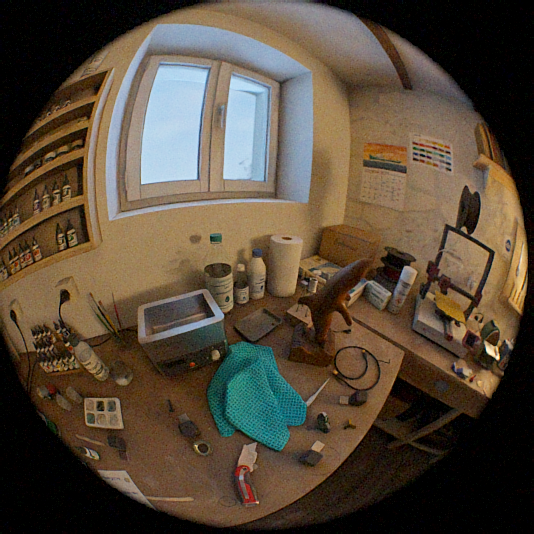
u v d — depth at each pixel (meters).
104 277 0.329
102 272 0.321
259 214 0.600
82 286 0.281
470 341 0.177
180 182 0.559
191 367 0.320
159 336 0.256
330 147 0.705
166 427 0.182
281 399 0.278
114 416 0.145
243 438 0.194
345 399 0.261
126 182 0.417
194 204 0.476
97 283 0.316
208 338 0.318
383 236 0.842
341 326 0.494
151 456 0.100
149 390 0.252
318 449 0.159
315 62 0.381
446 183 0.400
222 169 0.644
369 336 0.439
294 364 0.372
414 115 0.361
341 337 0.450
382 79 0.329
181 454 0.133
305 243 0.852
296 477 0.103
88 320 0.308
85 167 0.163
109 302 0.355
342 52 0.241
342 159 0.811
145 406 0.210
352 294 0.566
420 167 0.506
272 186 0.845
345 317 0.289
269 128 0.682
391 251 0.656
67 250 0.191
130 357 0.317
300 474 0.109
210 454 0.149
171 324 0.367
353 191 0.925
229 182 0.691
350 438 0.166
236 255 0.606
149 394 0.242
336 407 0.248
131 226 0.345
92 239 0.235
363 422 0.194
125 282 0.378
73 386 0.137
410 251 0.712
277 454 0.160
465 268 0.398
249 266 0.581
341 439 0.170
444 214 0.472
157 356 0.259
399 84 0.279
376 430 0.489
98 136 0.177
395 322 0.480
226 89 0.446
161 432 0.166
